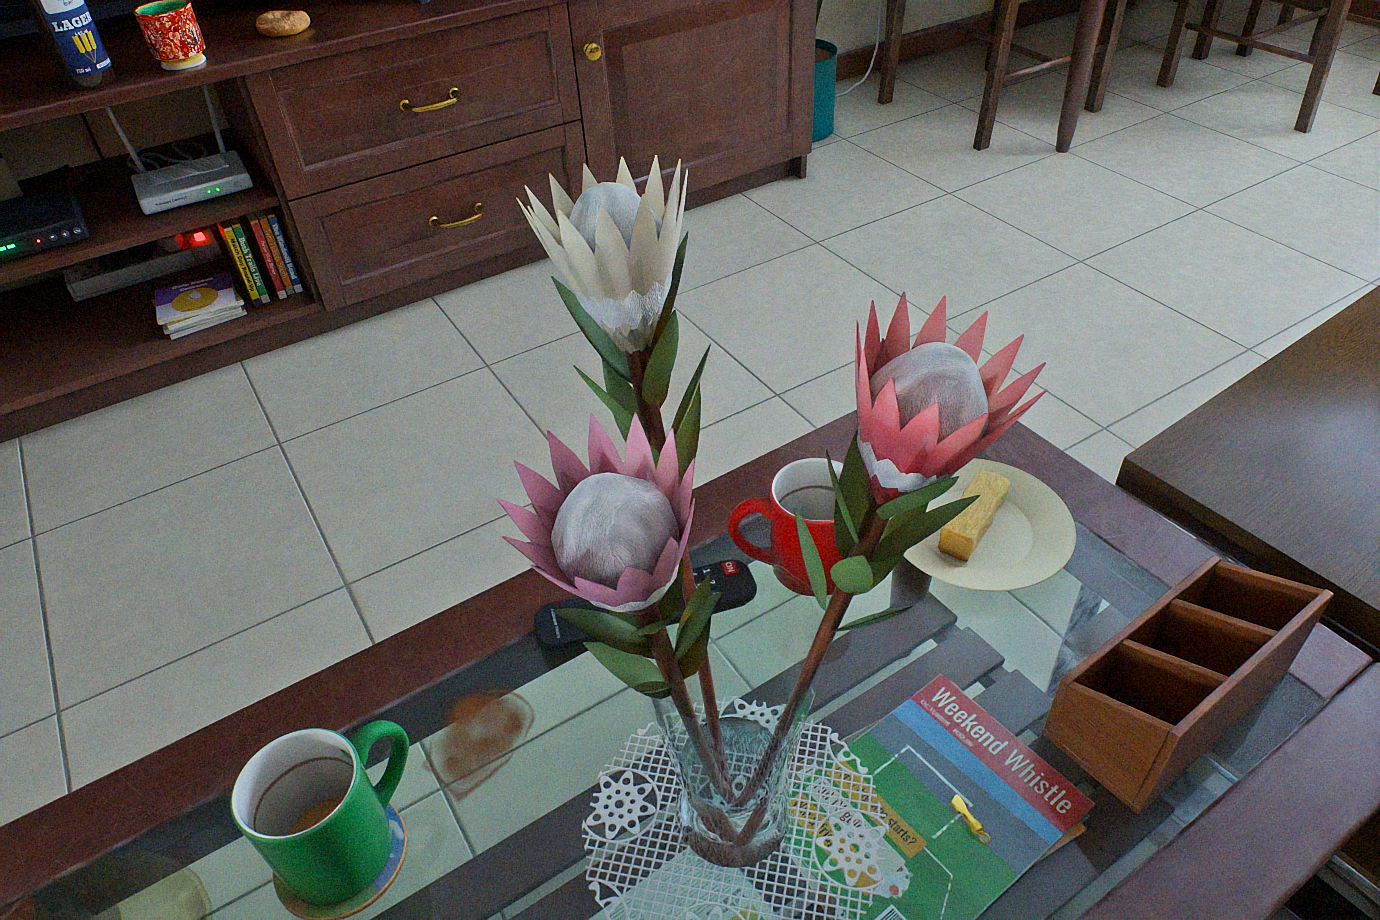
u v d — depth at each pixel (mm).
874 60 2897
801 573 810
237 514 1564
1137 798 663
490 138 1867
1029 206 2234
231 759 733
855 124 2625
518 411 1736
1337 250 2033
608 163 2041
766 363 1814
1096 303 1919
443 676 783
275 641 1363
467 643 807
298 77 1621
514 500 1561
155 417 1769
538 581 856
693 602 486
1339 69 2784
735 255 2120
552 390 1779
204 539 1524
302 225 1762
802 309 1947
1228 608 758
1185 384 1714
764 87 2152
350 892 637
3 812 1179
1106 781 683
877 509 433
